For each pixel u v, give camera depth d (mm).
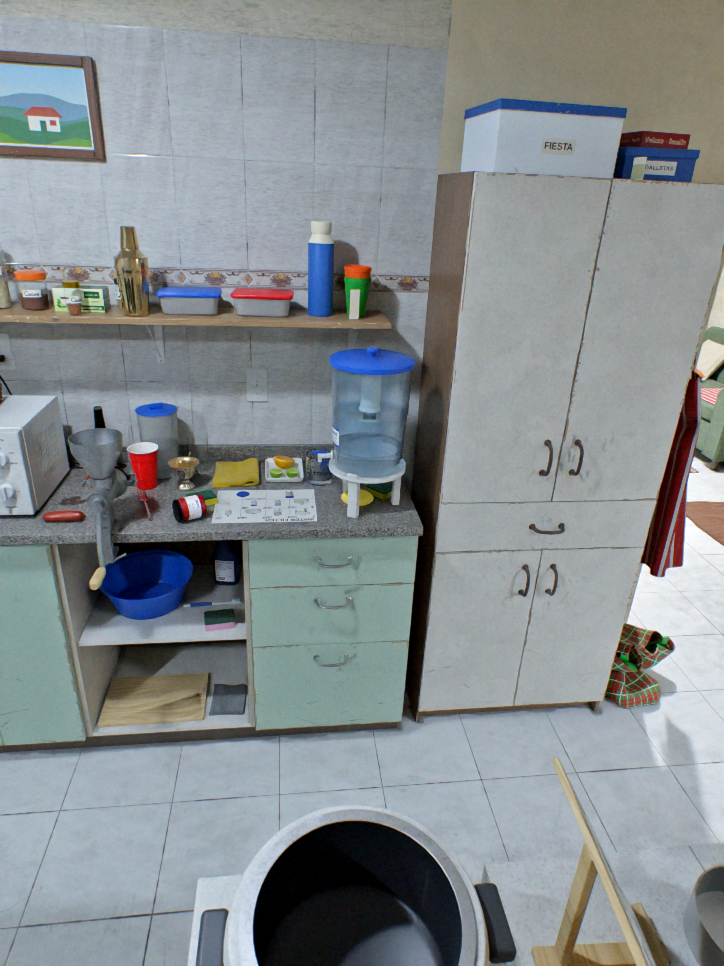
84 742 2084
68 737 1993
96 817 1865
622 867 846
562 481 1880
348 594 1888
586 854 656
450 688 2179
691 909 756
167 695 2163
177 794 1947
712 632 2810
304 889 703
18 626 1799
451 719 2275
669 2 1736
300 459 2144
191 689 2194
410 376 2103
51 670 1877
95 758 2056
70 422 2033
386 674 2039
